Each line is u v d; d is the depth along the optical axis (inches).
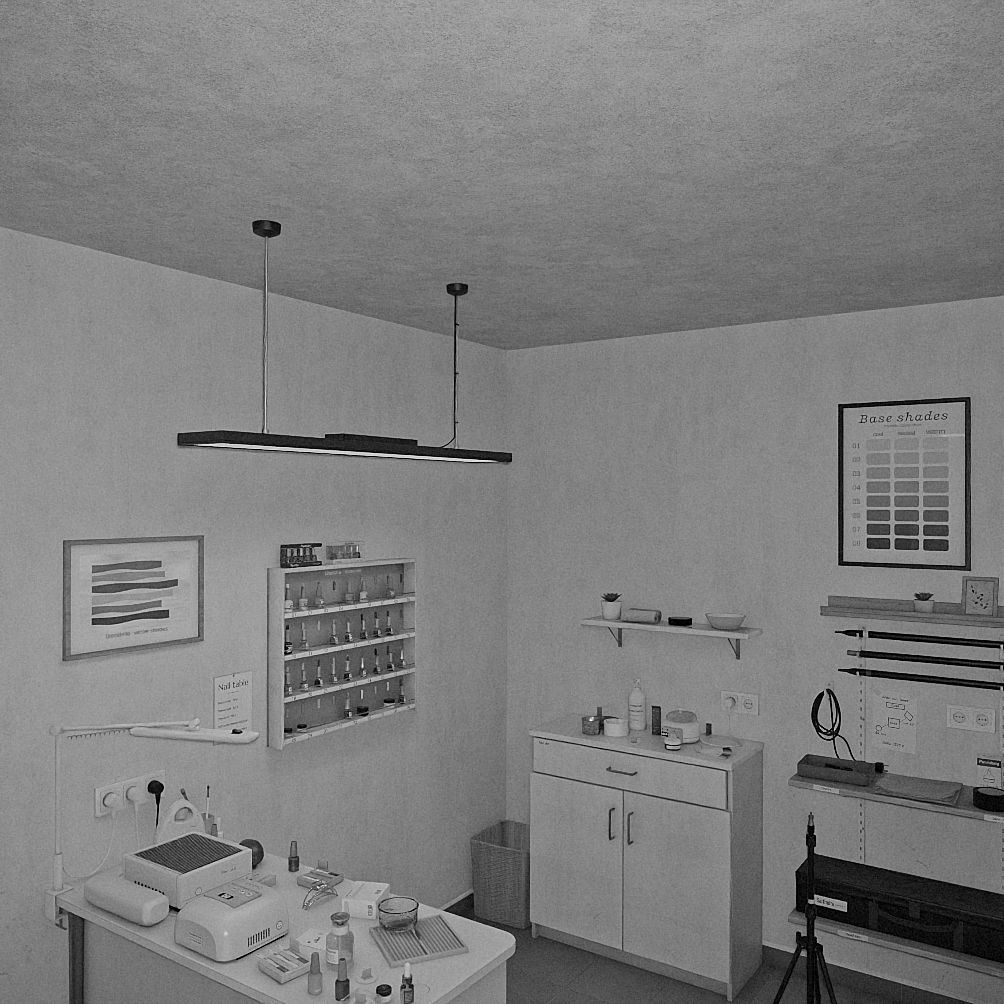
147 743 105.00
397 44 54.64
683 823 130.94
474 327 144.51
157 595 105.81
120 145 70.29
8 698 91.87
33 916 93.86
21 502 93.03
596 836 139.00
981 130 66.96
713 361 144.08
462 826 155.02
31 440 93.90
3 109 63.73
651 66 57.34
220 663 113.56
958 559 123.56
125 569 102.41
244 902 83.04
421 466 146.21
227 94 61.42
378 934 84.82
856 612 127.10
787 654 137.05
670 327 144.07
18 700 92.70
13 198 82.67
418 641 145.48
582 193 81.22
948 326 124.77
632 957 137.49
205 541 111.76
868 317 130.76
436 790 149.19
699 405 145.36
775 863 137.82
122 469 102.48
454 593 153.33
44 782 94.91
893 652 128.51
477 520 158.84
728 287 116.89
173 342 108.03
